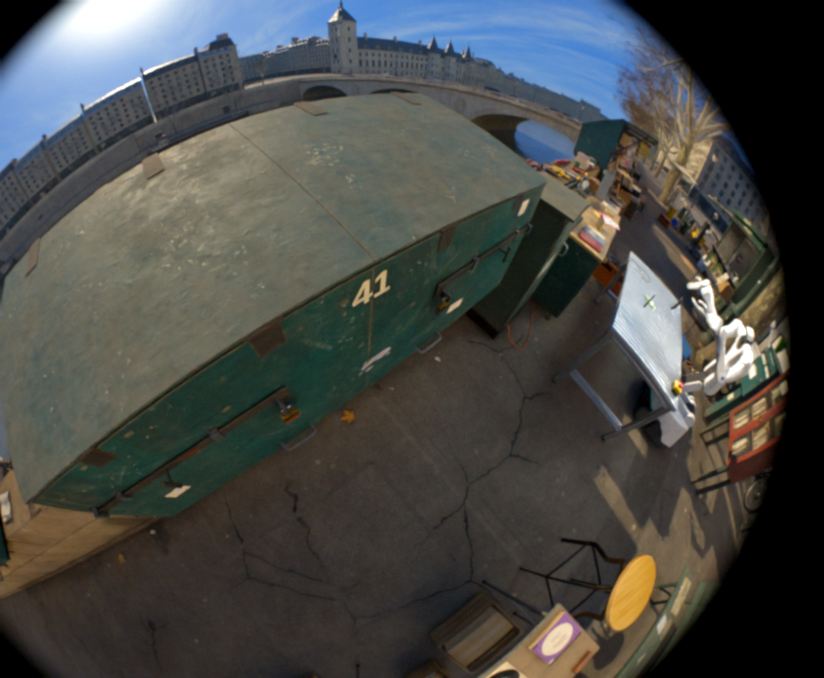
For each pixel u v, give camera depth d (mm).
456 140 756
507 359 1745
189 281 454
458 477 1375
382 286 598
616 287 1965
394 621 951
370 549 1203
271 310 450
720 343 459
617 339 1008
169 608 927
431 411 1598
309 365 650
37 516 481
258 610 999
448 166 669
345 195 564
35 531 493
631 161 3013
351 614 993
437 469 1413
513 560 1053
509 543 1117
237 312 443
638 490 1043
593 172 2184
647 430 1206
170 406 426
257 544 1226
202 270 464
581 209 880
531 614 812
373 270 533
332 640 898
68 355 374
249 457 844
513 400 1585
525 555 1053
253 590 1070
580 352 1723
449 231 598
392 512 1306
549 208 953
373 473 1430
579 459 1301
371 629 932
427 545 1187
